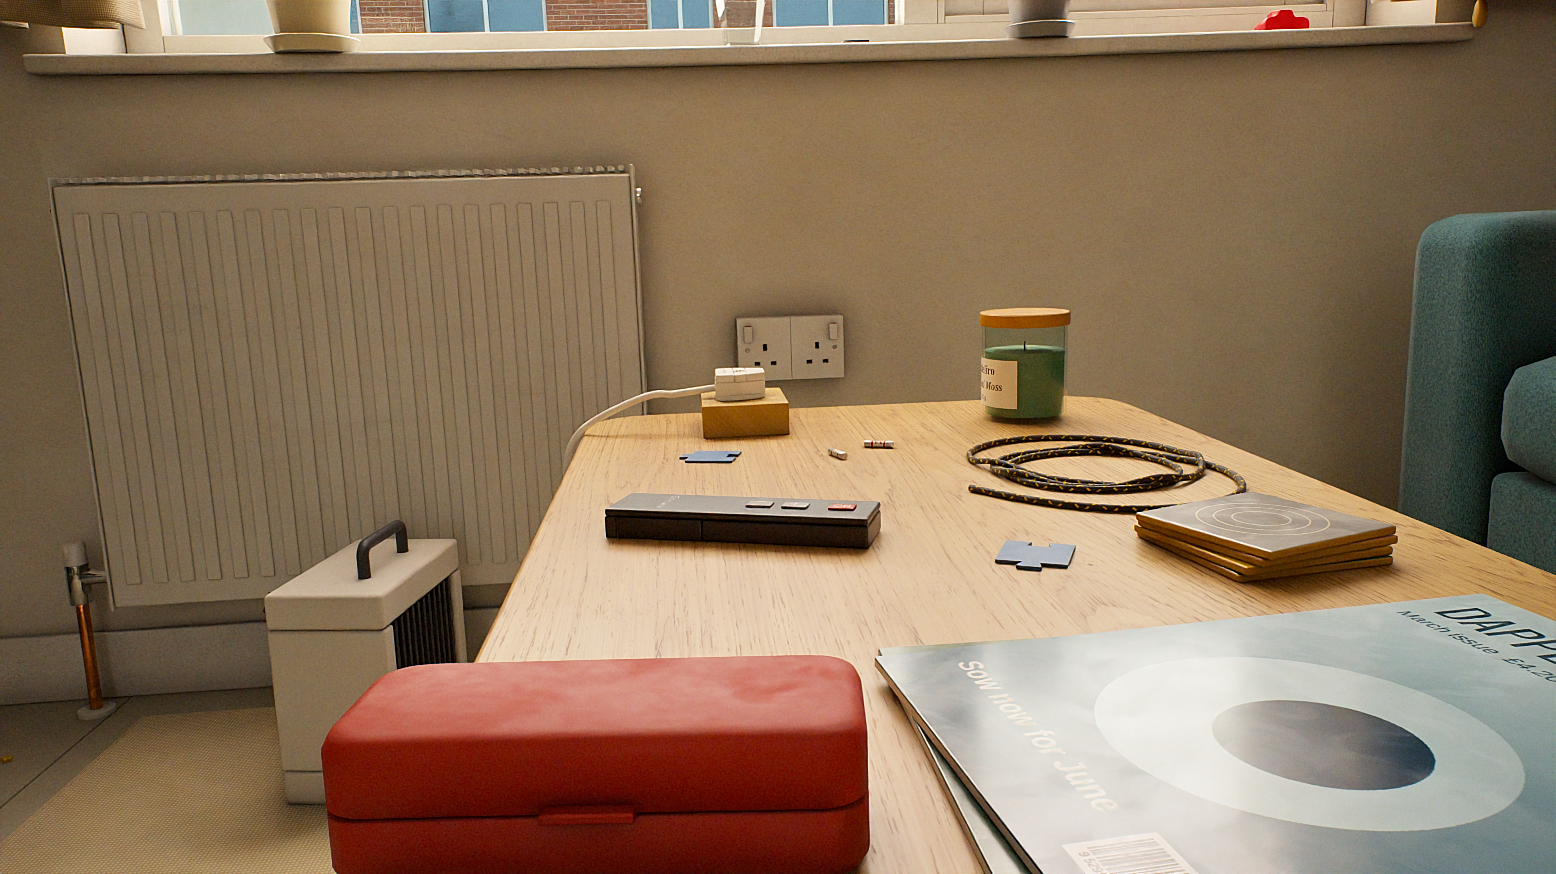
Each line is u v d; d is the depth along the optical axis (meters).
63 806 1.275
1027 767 0.383
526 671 0.380
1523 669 0.453
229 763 1.359
